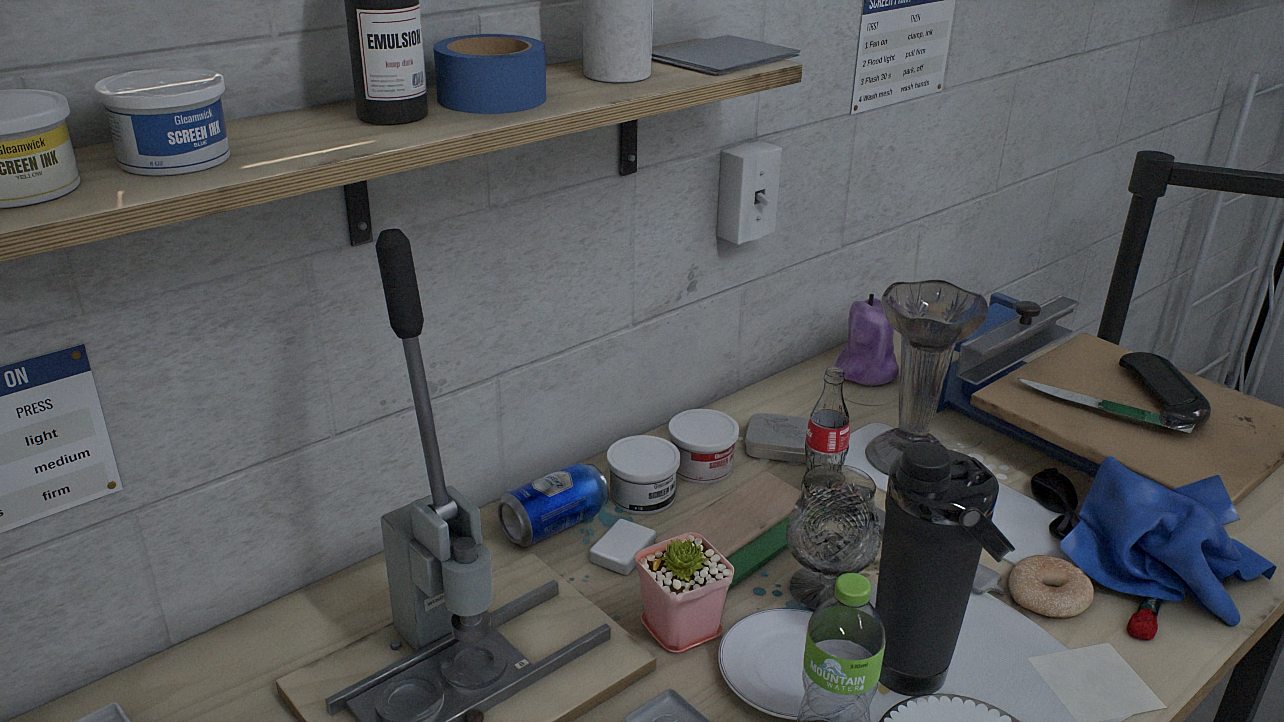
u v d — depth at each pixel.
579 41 1.123
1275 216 2.662
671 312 1.384
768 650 1.072
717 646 1.085
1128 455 1.247
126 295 0.912
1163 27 1.992
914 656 0.996
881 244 1.646
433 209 1.083
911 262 1.723
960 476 0.939
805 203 1.482
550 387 1.290
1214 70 2.217
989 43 1.631
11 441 0.893
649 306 1.352
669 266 1.348
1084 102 1.901
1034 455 1.403
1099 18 1.823
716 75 1.077
